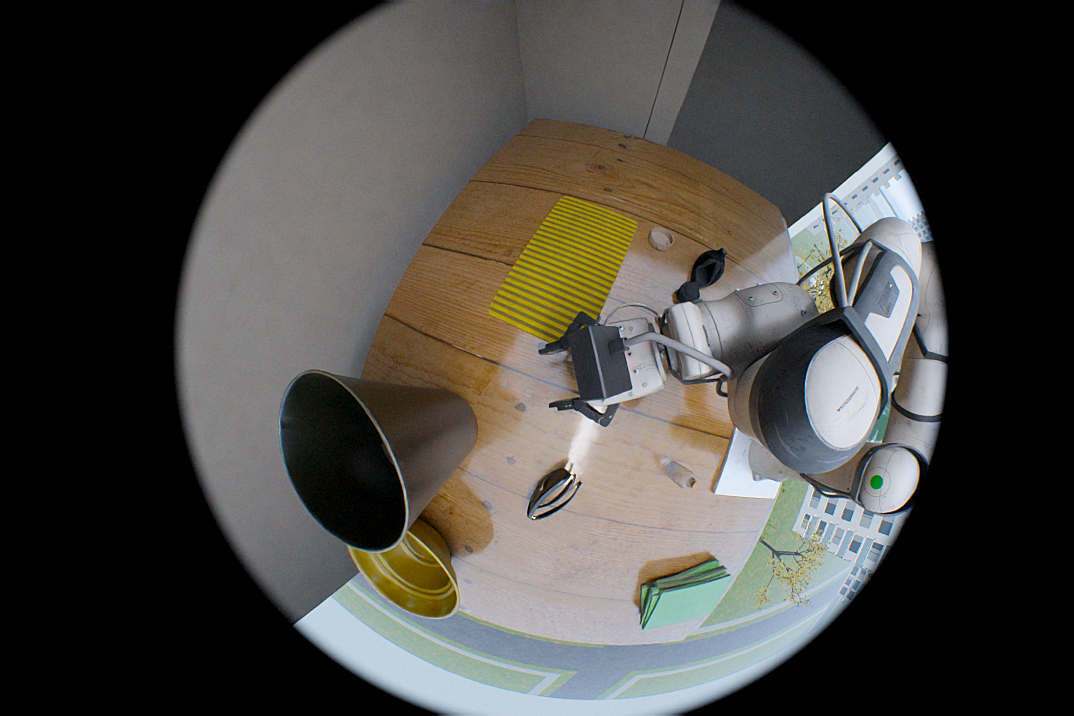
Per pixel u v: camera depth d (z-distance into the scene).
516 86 0.535
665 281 0.481
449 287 0.478
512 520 0.371
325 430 0.198
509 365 0.441
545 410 0.422
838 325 0.069
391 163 0.341
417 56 0.169
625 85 0.477
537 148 0.599
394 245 0.493
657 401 0.424
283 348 0.239
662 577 0.325
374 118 0.218
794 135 0.461
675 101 0.469
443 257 0.497
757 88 0.365
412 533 0.255
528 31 0.290
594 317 0.457
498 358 0.443
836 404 0.055
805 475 0.205
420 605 0.214
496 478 0.392
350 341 0.442
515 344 0.449
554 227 0.507
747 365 0.169
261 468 0.157
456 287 0.478
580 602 0.314
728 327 0.169
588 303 0.464
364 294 0.450
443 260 0.495
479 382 0.433
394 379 0.432
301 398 0.159
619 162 0.581
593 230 0.505
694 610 0.239
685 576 0.304
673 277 0.483
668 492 0.381
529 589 0.325
